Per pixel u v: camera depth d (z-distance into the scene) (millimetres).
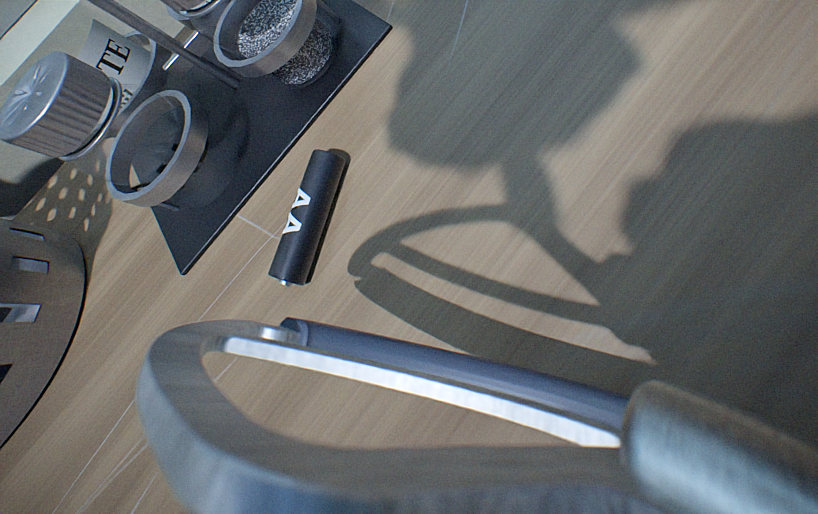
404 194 191
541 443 135
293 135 231
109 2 213
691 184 146
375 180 200
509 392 121
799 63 148
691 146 151
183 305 219
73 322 243
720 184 143
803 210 132
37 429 226
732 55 157
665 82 163
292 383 177
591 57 180
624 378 133
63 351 238
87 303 250
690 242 140
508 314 154
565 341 143
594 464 61
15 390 226
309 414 169
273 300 197
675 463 61
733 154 145
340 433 162
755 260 132
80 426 216
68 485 205
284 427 172
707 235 139
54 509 204
